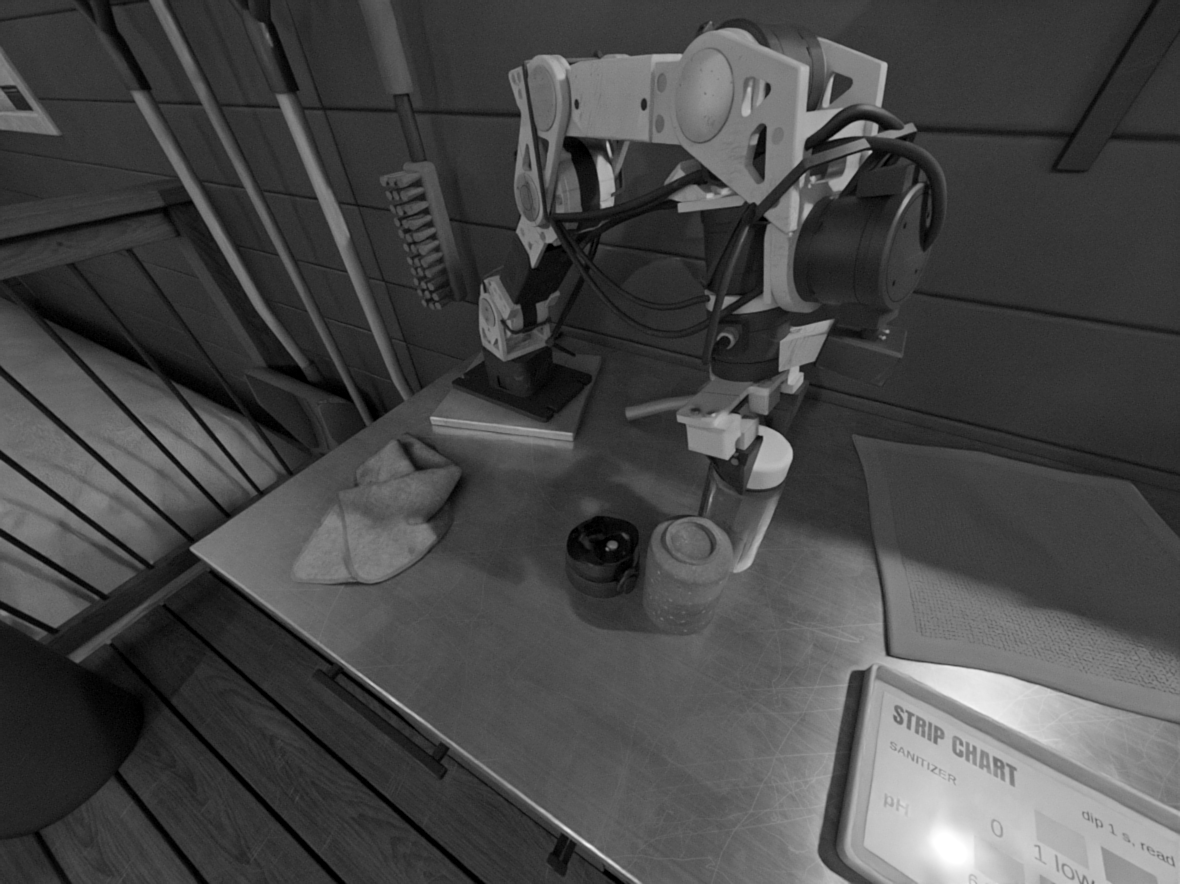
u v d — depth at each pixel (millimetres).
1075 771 296
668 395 652
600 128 281
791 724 328
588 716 334
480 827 967
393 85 576
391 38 548
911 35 389
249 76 792
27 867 929
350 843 950
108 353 1965
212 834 964
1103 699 333
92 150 1241
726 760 311
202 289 1455
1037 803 288
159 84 926
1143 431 481
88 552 1276
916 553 433
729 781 302
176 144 890
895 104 420
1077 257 423
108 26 760
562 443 574
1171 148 359
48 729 910
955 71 390
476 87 604
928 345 530
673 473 529
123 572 1337
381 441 582
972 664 353
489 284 525
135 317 2003
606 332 753
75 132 1225
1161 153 363
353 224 900
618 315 328
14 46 1107
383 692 349
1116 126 356
